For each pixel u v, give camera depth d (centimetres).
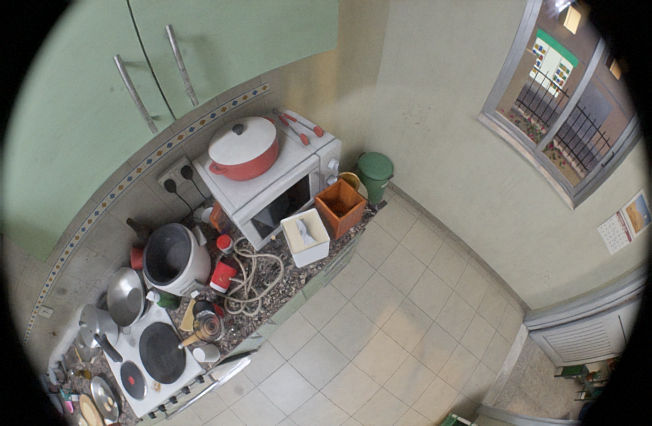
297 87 92.7
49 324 30.6
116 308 59.5
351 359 133.6
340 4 68.5
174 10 18.1
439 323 144.2
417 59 102.7
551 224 88.8
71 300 45.2
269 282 76.6
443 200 164.0
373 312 151.1
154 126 28.0
